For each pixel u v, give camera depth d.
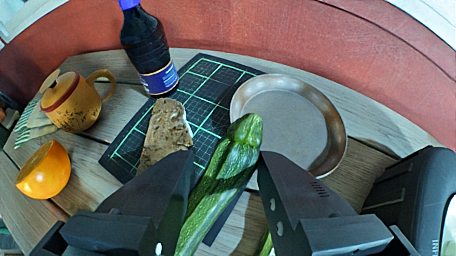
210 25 0.280
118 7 0.260
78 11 0.255
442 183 0.087
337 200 0.064
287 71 0.279
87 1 0.230
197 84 0.268
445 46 0.091
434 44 0.104
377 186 0.162
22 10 0.210
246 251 0.180
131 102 0.269
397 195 0.113
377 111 0.243
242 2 0.219
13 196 0.219
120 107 0.267
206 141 0.227
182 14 0.267
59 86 0.170
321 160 0.208
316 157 0.209
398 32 0.135
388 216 0.116
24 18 0.244
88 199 0.210
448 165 0.092
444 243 0.090
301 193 0.070
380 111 0.243
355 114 0.240
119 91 0.284
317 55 0.261
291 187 0.074
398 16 0.115
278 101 0.239
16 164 0.266
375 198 0.147
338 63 0.254
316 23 0.207
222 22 0.268
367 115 0.240
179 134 0.216
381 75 0.222
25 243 0.184
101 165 0.224
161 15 0.275
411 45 0.140
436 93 0.166
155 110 0.232
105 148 0.238
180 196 0.085
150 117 0.248
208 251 0.183
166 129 0.221
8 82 0.829
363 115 0.240
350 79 0.277
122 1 0.112
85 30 0.325
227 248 0.183
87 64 0.349
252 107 0.234
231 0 0.221
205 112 0.245
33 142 0.265
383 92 0.248
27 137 0.269
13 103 1.677
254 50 0.316
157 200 0.067
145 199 0.068
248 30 0.269
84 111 0.211
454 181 0.089
